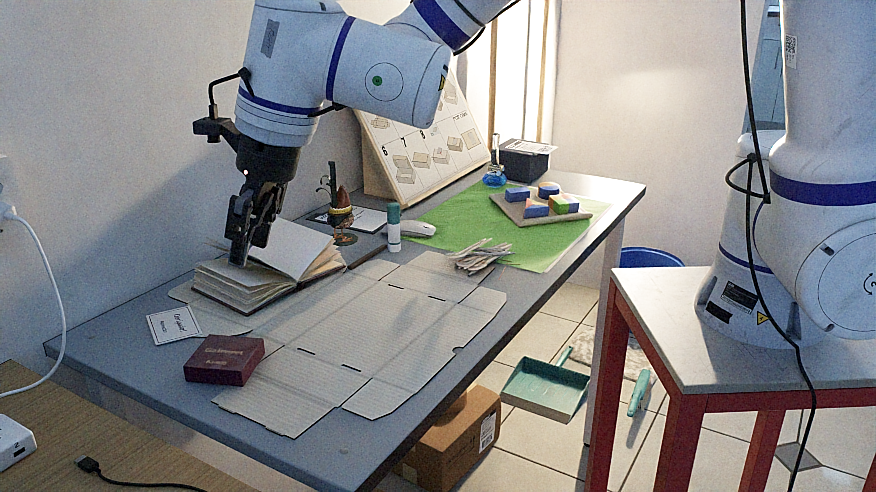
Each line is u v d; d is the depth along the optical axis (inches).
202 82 47.49
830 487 72.65
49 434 33.42
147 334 41.93
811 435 80.38
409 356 39.60
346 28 29.84
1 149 36.69
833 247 29.34
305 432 33.71
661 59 95.76
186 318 43.39
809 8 27.23
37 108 37.92
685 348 39.47
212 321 43.14
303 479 31.63
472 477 74.53
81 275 42.55
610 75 100.28
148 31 42.94
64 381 43.05
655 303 44.30
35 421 34.31
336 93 30.64
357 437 33.38
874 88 27.46
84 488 30.14
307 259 47.56
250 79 30.59
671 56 94.93
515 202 60.42
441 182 65.57
